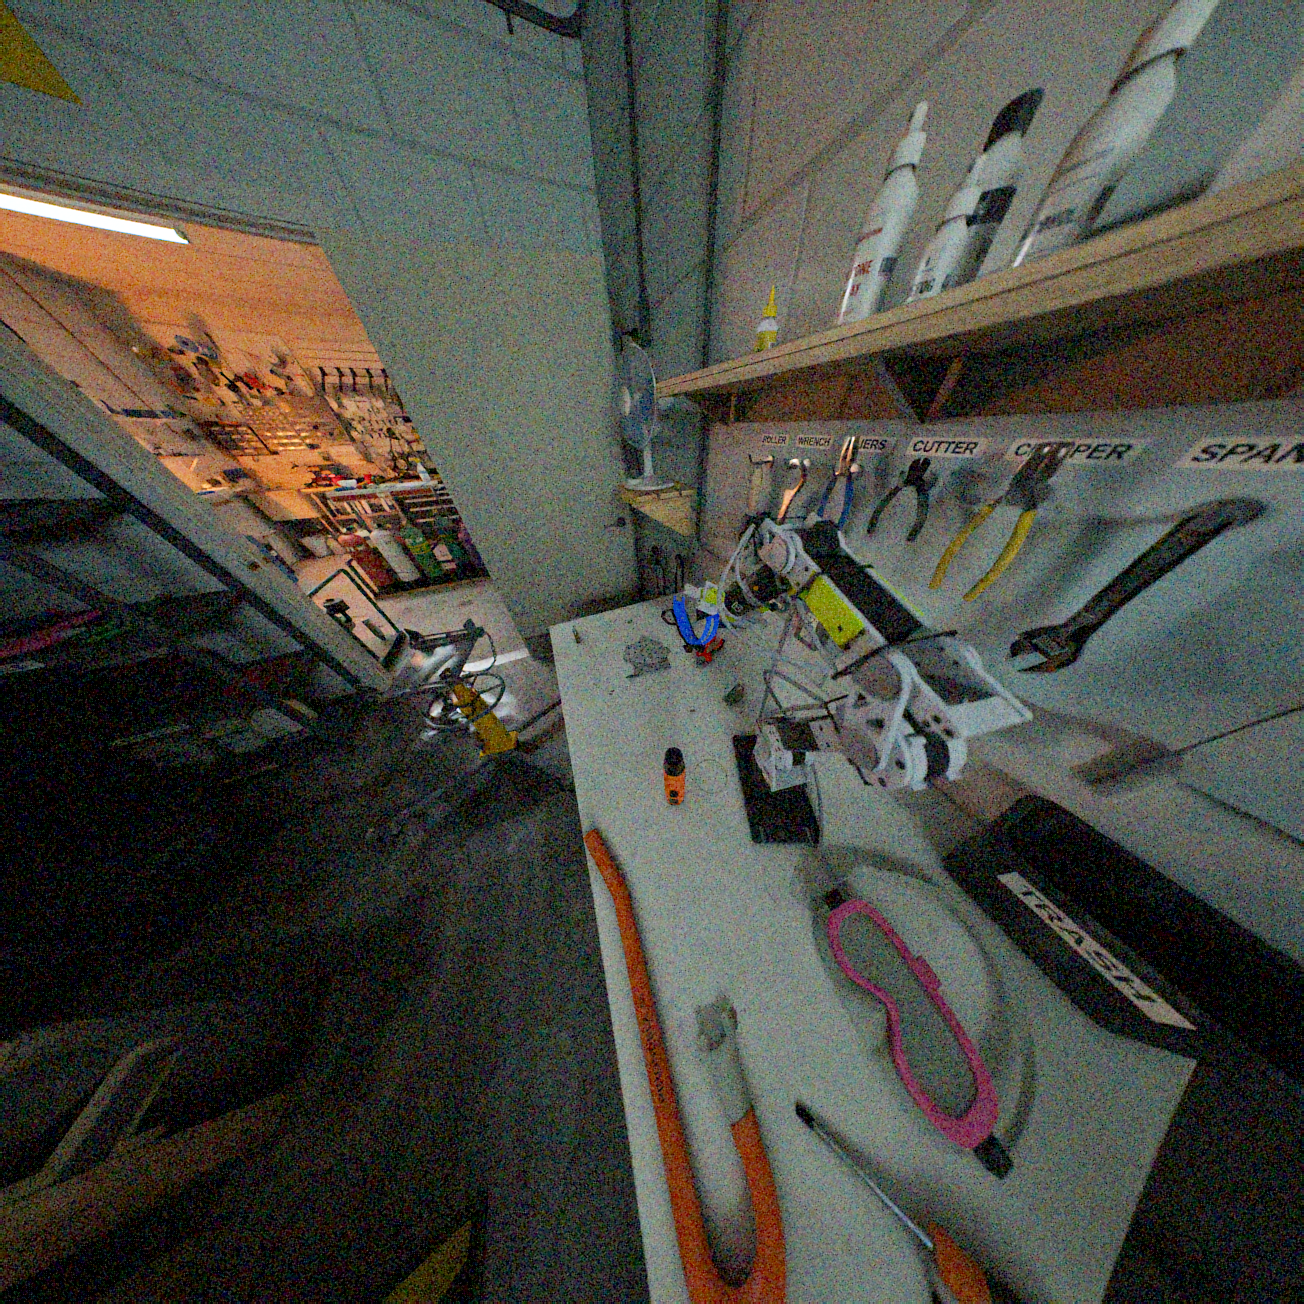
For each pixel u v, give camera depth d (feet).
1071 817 1.270
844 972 1.152
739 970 1.253
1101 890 1.245
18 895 2.966
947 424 1.283
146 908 3.307
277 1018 2.747
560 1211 2.250
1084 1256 0.873
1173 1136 1.388
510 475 4.732
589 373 4.237
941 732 0.662
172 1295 2.113
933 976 1.127
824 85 1.423
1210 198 0.530
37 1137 1.837
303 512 12.609
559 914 3.479
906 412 1.311
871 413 1.581
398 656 7.531
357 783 4.864
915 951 1.286
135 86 2.582
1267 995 0.993
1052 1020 1.152
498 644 7.791
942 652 0.792
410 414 3.990
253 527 11.946
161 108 2.645
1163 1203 1.506
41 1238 1.754
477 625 8.576
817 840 1.586
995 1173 0.872
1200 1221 1.415
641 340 3.468
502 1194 2.305
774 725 1.432
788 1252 0.866
